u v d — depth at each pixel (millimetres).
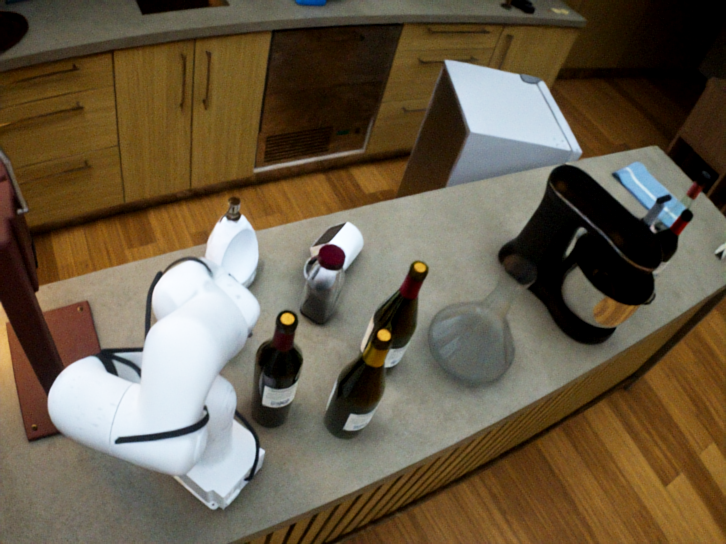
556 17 2652
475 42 2551
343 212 1371
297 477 935
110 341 1016
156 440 496
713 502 2062
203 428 537
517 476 2004
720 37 4840
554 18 2632
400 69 2471
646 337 1349
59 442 865
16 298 625
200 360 505
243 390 1019
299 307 1167
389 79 2489
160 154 2185
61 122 1826
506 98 2055
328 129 2591
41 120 1772
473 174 1995
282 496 907
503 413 1105
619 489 2038
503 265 1358
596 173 1753
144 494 851
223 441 783
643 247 1086
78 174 2038
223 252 1064
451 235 1403
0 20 1651
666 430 2271
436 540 1788
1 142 1739
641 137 3960
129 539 796
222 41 1928
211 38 1895
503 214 1501
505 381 1157
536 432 1980
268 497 901
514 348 1218
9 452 826
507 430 1516
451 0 2434
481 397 1119
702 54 5046
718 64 4967
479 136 1862
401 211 1418
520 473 2014
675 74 5089
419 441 1029
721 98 2982
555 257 1295
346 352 1122
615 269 1147
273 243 1261
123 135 2019
